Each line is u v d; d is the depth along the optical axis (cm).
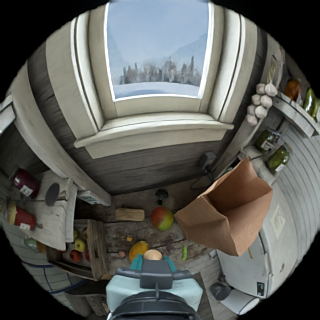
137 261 10.1
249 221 15.5
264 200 16.6
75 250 22.3
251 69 10.3
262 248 23.1
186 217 28.2
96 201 32.3
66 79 7.5
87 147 22.7
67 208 16.2
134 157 34.1
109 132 20.9
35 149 8.8
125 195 50.3
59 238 9.2
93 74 13.4
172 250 33.0
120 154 31.0
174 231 39.1
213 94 25.3
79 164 28.2
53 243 7.7
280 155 17.2
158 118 25.7
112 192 52.7
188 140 31.8
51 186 16.6
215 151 45.0
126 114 26.6
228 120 27.1
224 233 12.8
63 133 17.2
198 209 18.8
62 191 16.6
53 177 18.8
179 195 51.5
